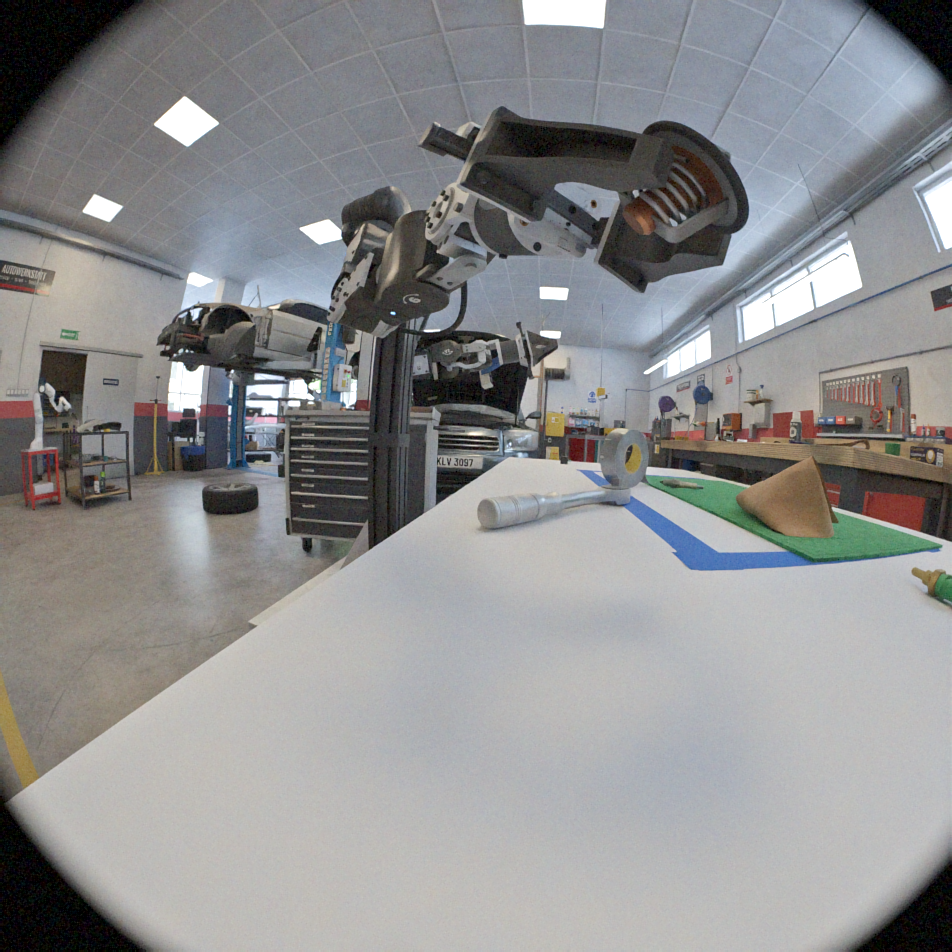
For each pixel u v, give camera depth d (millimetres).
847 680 65
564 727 77
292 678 83
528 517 303
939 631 57
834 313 2382
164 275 3455
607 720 79
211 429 5145
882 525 294
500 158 95
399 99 1725
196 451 4692
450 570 192
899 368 1537
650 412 10166
